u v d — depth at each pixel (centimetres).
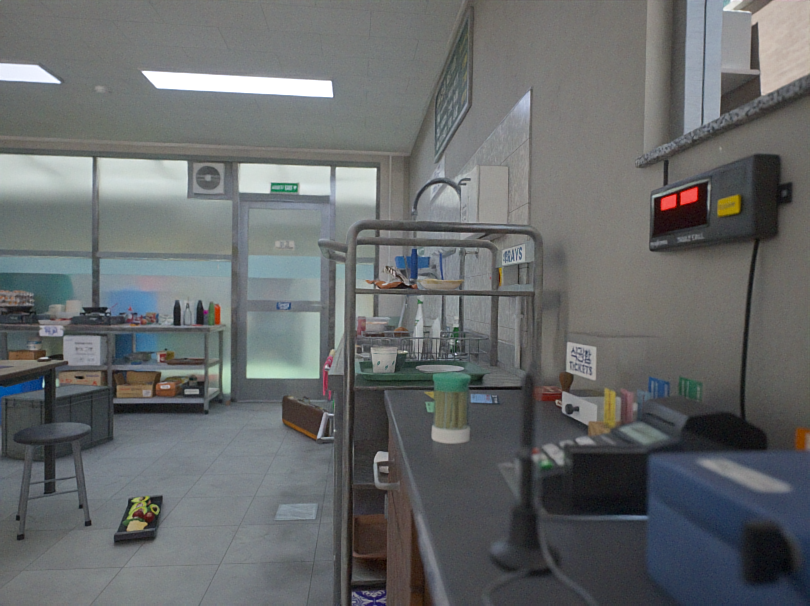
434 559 44.5
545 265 163.2
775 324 73.4
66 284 604.4
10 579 219.2
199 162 577.8
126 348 592.7
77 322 514.4
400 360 158.8
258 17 310.1
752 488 34.5
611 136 121.7
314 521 280.1
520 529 43.3
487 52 240.7
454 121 314.0
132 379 540.3
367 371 159.5
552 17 160.0
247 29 324.4
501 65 216.7
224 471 357.0
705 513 35.3
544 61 166.5
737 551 32.5
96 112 478.1
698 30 103.5
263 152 582.6
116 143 565.4
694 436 57.4
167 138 554.9
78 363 509.4
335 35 330.1
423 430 86.7
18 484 327.1
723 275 84.0
